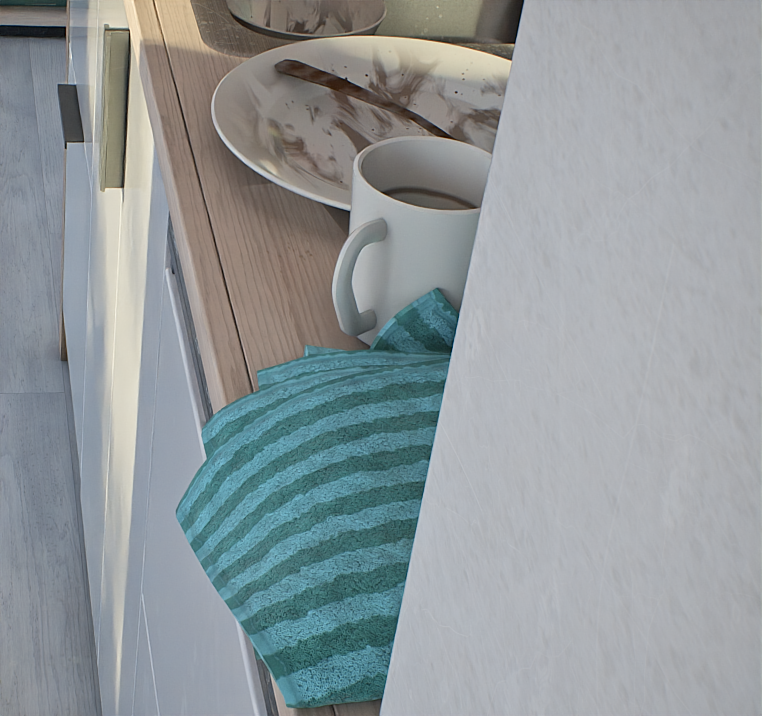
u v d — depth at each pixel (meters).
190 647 1.100
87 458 1.977
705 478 0.317
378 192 0.850
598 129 0.367
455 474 0.475
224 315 0.924
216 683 0.989
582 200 0.376
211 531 0.787
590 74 0.371
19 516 2.187
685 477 0.326
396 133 1.105
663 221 0.334
